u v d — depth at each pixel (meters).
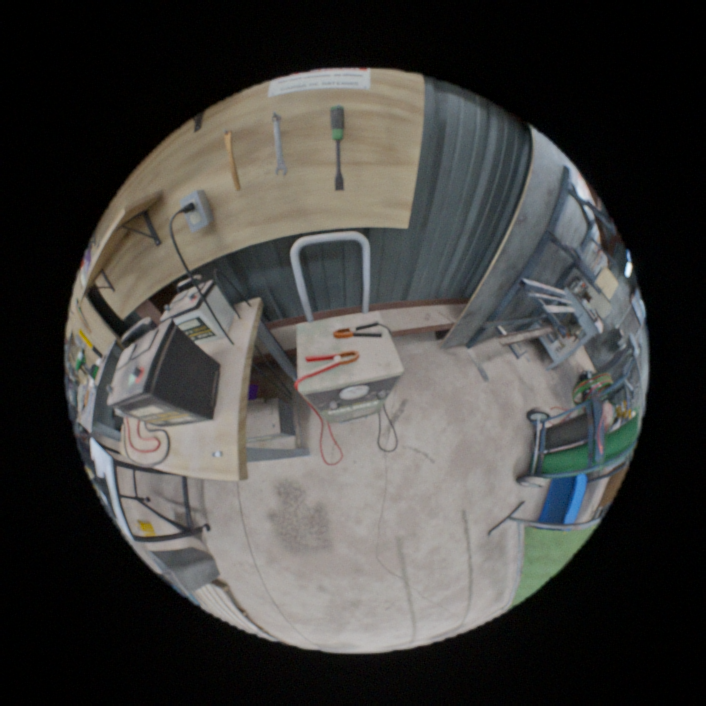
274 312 0.849
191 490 0.609
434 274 0.855
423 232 0.624
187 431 0.266
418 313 1.043
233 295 0.670
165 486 0.535
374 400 0.606
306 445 0.912
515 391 1.091
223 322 0.422
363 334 0.467
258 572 0.370
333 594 0.340
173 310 0.290
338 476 0.818
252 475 0.774
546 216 0.269
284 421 0.700
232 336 0.433
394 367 0.427
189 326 0.339
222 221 0.263
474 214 0.519
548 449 0.640
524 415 0.961
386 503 0.729
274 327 0.941
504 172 0.255
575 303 0.678
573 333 1.293
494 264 0.583
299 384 0.397
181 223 0.197
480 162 0.258
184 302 0.305
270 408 0.663
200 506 0.561
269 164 0.186
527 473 0.671
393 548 0.560
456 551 0.485
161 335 0.176
